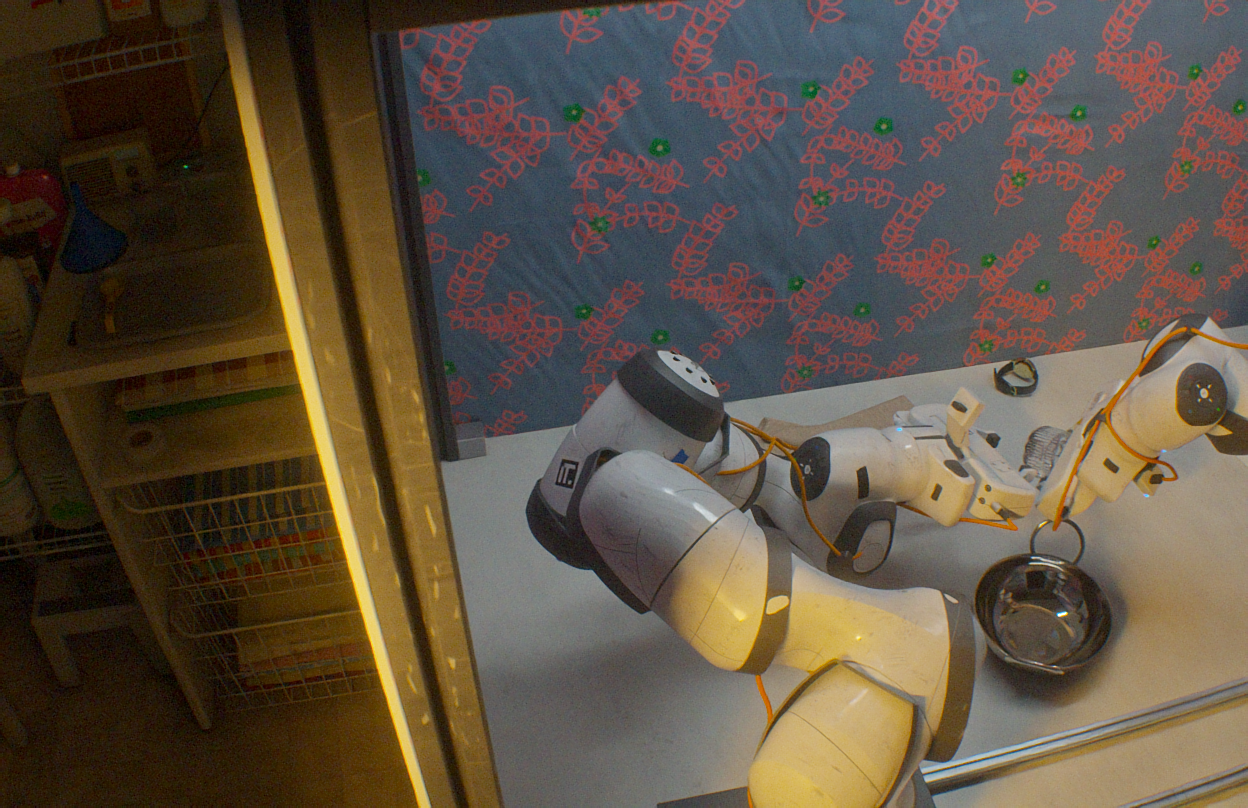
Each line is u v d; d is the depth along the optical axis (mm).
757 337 1697
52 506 2030
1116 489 1315
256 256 1806
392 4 355
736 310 1658
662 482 971
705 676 1407
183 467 1824
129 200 1967
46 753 2215
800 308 1677
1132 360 1824
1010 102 1511
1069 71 1493
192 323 1689
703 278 1610
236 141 2072
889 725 877
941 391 1776
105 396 1909
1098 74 1503
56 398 1675
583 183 1476
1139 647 1408
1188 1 1445
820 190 1551
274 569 2091
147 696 2330
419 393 459
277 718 2297
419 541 512
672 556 944
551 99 1390
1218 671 1371
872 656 917
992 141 1548
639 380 1046
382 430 479
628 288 1597
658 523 952
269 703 2324
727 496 1214
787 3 1362
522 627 1467
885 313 1714
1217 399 1195
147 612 2011
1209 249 1757
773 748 879
